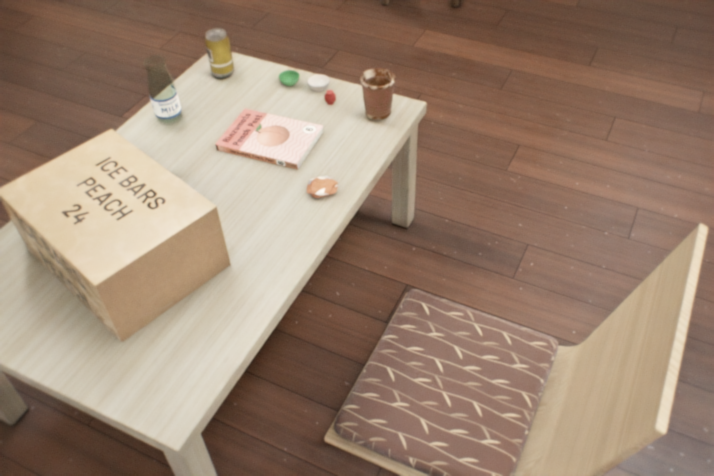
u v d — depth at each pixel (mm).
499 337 1423
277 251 1209
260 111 1495
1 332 1101
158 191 1115
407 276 1621
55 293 1155
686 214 1741
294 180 1337
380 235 1716
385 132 1434
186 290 1134
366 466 1300
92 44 2379
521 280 1605
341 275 1628
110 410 1000
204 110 1503
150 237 1043
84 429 1367
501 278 1610
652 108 2050
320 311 1556
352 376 1437
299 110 1494
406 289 1594
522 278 1609
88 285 1012
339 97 1524
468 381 1353
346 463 1305
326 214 1270
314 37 2376
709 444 1314
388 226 1737
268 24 2444
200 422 988
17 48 2372
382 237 1711
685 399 1381
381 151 1392
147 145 1423
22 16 2527
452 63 2243
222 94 1543
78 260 1014
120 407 1003
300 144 1388
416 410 1312
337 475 1289
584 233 1704
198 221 1074
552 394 1368
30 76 2250
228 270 1181
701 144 1929
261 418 1375
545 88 2134
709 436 1325
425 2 2527
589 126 1998
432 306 1483
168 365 1051
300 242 1222
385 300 1573
